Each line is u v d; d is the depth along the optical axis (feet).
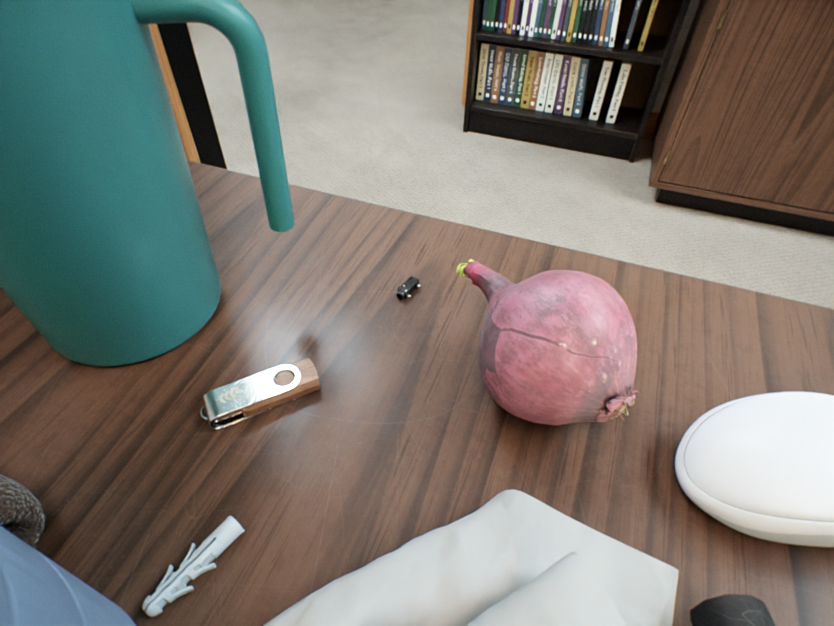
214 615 0.660
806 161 4.454
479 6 5.362
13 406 0.872
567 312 0.712
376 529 0.734
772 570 0.701
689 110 4.509
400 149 6.013
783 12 3.861
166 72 1.479
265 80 0.754
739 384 0.912
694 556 0.713
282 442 0.828
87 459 0.806
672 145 4.776
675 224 5.046
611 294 0.748
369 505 0.758
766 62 4.095
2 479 0.705
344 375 0.920
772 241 4.870
